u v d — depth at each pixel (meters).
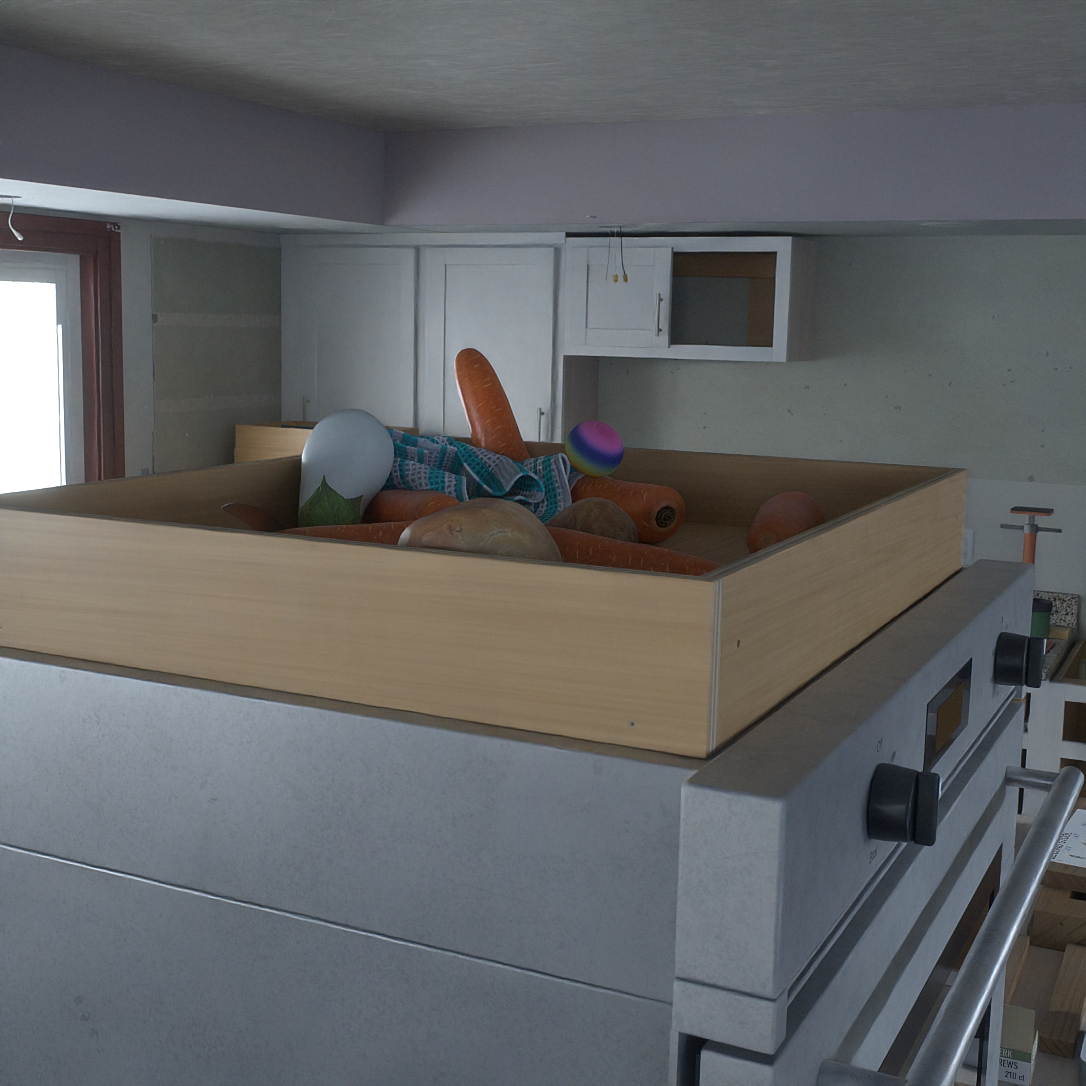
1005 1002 2.006
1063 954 2.217
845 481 1.315
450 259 4.990
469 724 0.769
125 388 4.666
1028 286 4.481
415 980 0.788
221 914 0.844
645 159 4.264
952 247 4.567
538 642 0.749
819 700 0.817
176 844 0.853
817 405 4.819
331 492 1.163
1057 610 4.539
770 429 4.900
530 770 0.740
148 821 0.860
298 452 4.900
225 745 0.827
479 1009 0.772
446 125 4.455
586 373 5.062
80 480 4.600
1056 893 2.297
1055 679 4.009
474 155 4.509
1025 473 4.552
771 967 0.659
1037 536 4.559
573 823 0.733
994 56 3.134
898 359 4.683
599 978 0.737
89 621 0.885
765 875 0.655
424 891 0.779
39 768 0.895
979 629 1.068
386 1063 0.804
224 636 0.840
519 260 4.875
